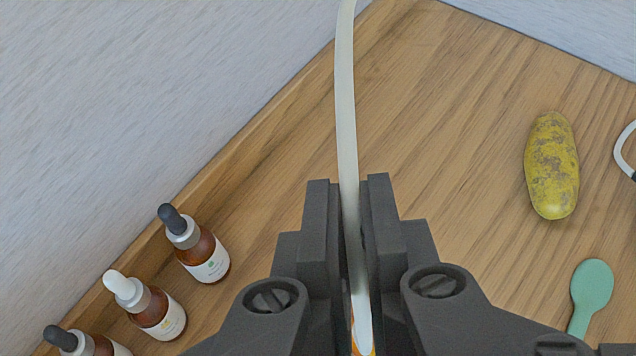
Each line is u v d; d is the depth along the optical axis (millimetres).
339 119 118
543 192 385
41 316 357
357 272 122
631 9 407
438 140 459
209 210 448
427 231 108
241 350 71
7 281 318
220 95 408
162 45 337
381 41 540
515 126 454
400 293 89
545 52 496
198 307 410
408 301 77
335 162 465
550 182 383
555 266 378
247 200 459
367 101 497
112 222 377
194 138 407
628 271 363
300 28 446
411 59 518
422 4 562
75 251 359
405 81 503
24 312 341
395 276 88
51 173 312
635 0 398
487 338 67
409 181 441
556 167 386
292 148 482
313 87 485
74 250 357
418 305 76
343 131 117
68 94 296
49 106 289
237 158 445
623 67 459
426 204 427
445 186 433
